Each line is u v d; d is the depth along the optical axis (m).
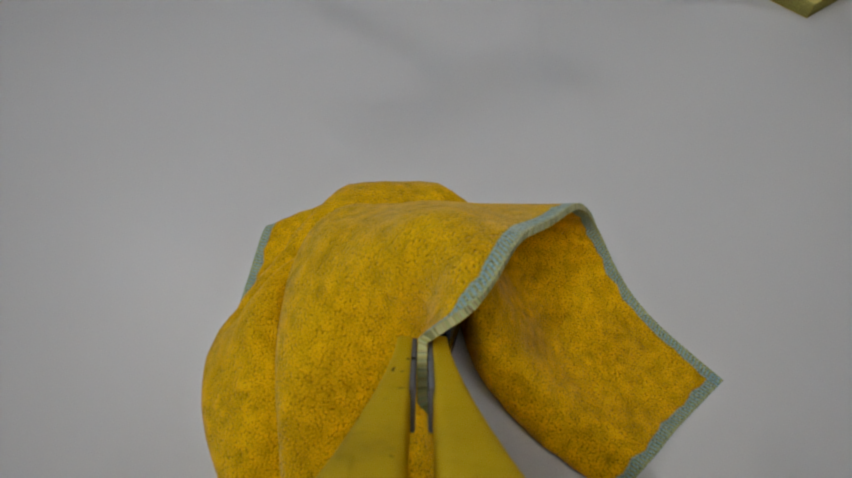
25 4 0.372
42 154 0.286
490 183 0.282
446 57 0.348
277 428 0.168
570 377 0.208
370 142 0.299
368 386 0.166
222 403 0.183
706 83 0.339
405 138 0.301
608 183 0.285
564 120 0.314
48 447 0.197
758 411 0.213
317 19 0.370
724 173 0.292
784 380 0.221
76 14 0.366
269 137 0.299
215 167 0.284
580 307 0.228
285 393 0.166
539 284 0.225
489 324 0.189
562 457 0.192
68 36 0.351
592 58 0.352
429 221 0.154
